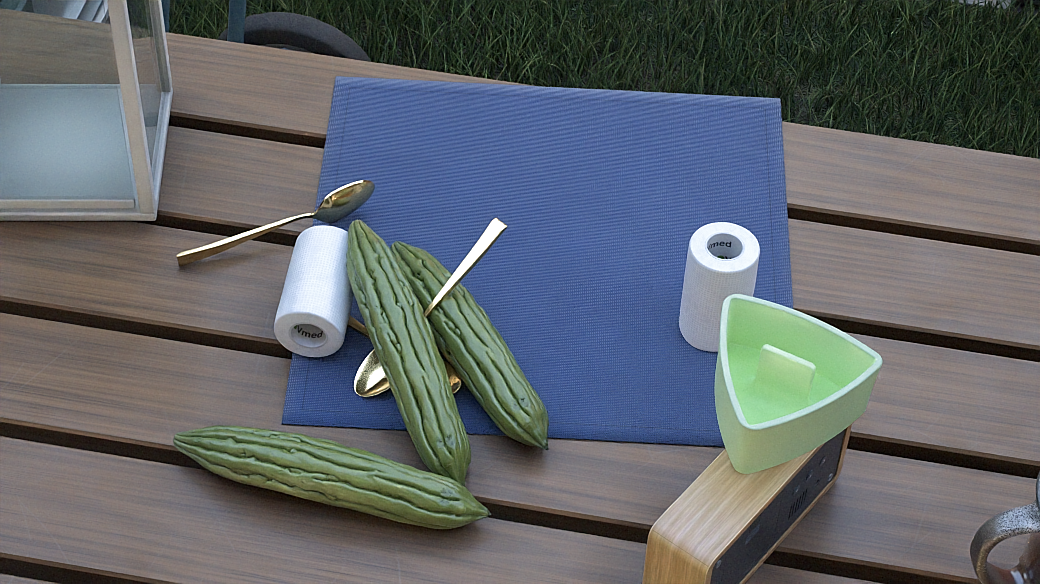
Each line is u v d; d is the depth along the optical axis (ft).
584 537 3.965
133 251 4.441
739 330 3.940
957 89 8.374
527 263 4.444
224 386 4.193
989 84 8.385
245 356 4.249
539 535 3.965
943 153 4.721
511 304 4.362
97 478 4.027
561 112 4.771
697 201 4.587
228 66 4.853
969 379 4.263
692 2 8.815
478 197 4.576
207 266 4.417
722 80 8.507
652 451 4.111
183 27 8.636
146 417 4.133
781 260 4.471
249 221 4.511
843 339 3.831
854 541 3.977
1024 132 8.330
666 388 4.218
